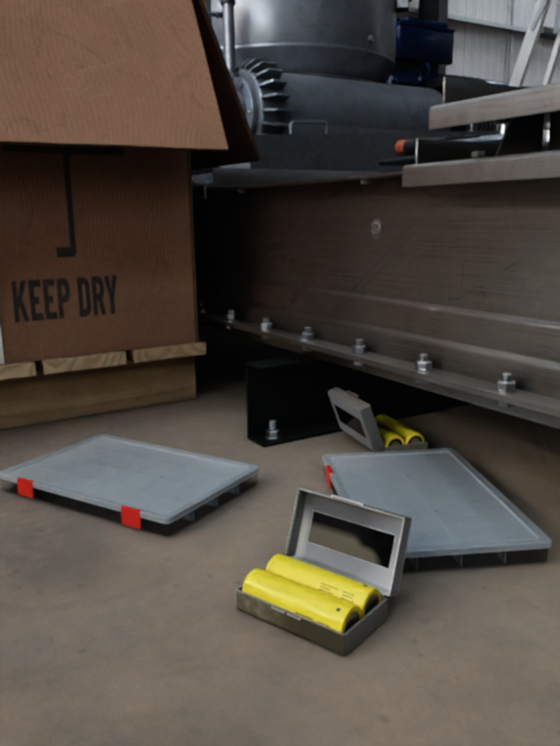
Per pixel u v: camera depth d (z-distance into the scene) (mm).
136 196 1124
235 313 1219
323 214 973
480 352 746
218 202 1241
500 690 490
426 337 819
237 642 550
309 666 520
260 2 2673
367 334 907
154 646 546
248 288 1177
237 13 2705
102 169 1088
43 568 671
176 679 507
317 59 2757
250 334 1197
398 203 838
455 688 493
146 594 622
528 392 693
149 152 1121
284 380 1062
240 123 1218
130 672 516
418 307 826
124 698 488
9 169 1020
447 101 706
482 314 744
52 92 919
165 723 463
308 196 998
